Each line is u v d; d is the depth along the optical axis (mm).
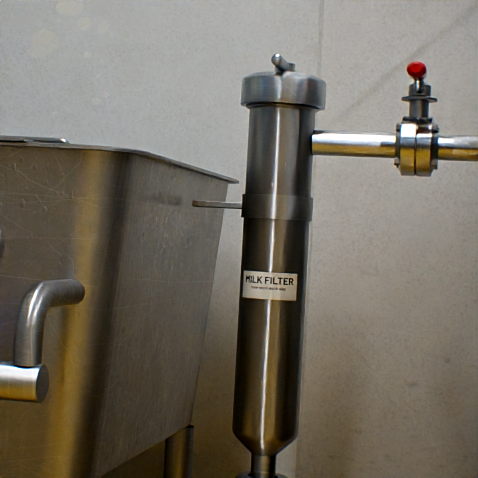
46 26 1928
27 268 1196
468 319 1763
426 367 1773
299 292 1399
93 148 1167
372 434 1785
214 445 1836
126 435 1329
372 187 1803
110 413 1256
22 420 1203
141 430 1390
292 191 1393
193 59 1872
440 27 1792
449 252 1773
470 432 1754
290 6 1843
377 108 1807
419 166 1371
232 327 1838
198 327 1610
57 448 1199
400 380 1780
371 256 1798
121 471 1865
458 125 1780
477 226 1767
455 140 1375
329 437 1798
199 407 1844
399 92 1801
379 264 1795
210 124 1861
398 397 1779
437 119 1787
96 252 1192
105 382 1226
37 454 1201
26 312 1074
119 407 1287
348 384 1796
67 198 1185
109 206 1193
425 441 1768
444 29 1791
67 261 1188
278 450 1401
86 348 1198
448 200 1777
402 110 1798
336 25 1826
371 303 1795
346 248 1807
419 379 1774
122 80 1896
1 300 1204
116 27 1902
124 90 1894
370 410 1787
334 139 1403
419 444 1769
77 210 1184
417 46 1798
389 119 1802
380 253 1795
